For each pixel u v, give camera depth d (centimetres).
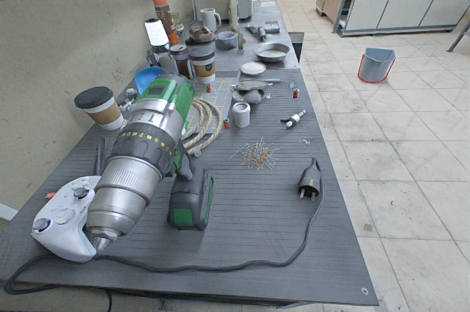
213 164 42.9
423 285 95.0
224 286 27.7
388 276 98.4
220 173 41.1
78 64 52.6
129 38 73.9
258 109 55.6
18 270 29.3
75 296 51.8
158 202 37.5
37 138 42.7
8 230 35.7
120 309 69.2
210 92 62.8
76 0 52.0
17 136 39.1
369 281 27.0
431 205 121.4
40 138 43.3
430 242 107.5
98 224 13.3
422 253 104.2
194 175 32.1
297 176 39.4
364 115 183.3
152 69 60.6
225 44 84.6
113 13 65.5
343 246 30.2
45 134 44.3
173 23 90.0
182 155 27.0
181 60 62.9
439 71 227.2
